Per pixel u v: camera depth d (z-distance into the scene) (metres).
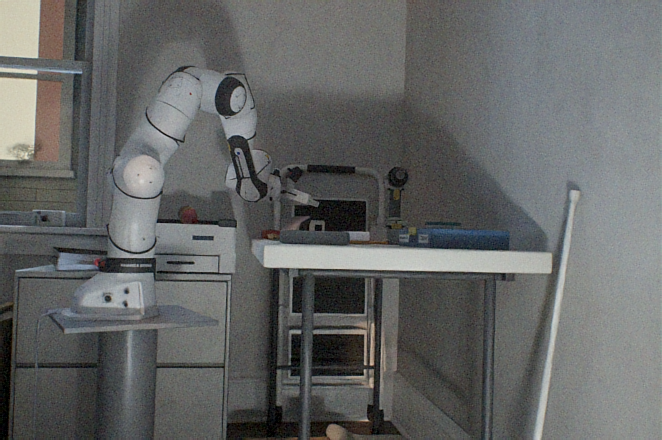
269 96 2.561
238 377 2.502
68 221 2.493
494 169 1.685
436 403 2.097
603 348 1.163
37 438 1.966
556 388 1.326
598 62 1.210
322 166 2.549
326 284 2.508
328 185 2.590
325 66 2.597
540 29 1.451
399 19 2.649
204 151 2.517
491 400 1.341
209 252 2.081
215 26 2.534
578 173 1.268
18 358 1.962
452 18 2.065
